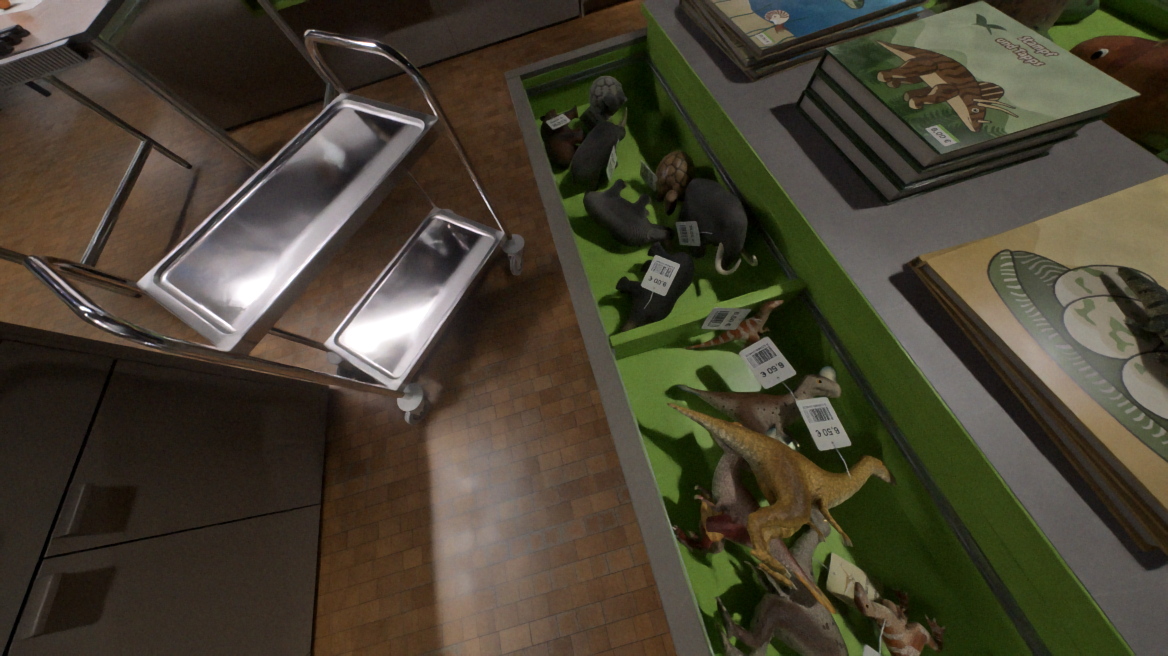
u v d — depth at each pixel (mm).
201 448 850
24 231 2071
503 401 1198
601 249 430
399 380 1053
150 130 2373
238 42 1852
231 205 783
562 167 501
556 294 1350
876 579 262
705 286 388
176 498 776
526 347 1273
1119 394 185
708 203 342
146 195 2046
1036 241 227
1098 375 191
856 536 276
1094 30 433
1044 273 218
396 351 1111
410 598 991
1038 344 201
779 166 311
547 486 1064
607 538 984
